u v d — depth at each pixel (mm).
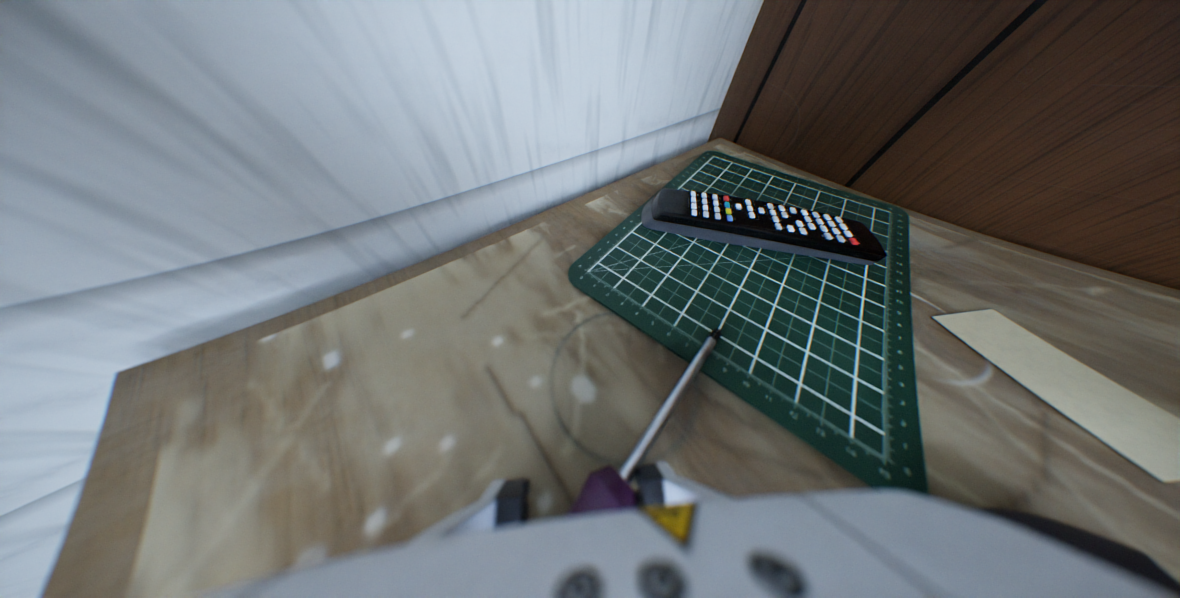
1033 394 155
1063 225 234
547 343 153
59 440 160
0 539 177
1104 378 164
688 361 149
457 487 110
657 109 283
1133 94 199
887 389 147
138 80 106
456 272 183
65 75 101
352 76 131
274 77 119
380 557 56
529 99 188
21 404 144
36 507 175
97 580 97
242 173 130
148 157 116
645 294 177
